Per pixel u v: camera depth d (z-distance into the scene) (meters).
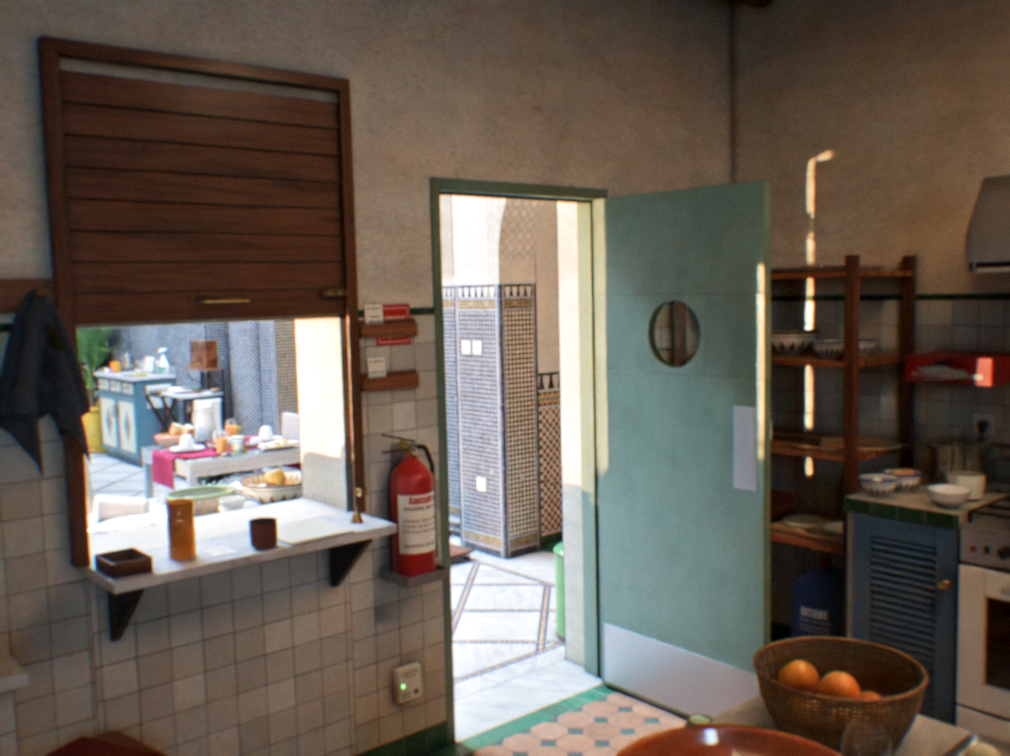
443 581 3.575
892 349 4.043
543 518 6.442
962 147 3.768
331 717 3.292
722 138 4.514
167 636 2.904
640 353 3.832
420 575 3.298
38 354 2.552
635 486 3.907
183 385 9.721
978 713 3.240
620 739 3.651
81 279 2.662
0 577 2.596
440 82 3.452
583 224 4.093
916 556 3.393
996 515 3.196
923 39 3.850
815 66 4.212
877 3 3.981
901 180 3.962
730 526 3.561
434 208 3.459
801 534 3.966
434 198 3.456
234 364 9.237
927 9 3.829
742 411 3.480
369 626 3.373
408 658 3.490
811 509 4.390
